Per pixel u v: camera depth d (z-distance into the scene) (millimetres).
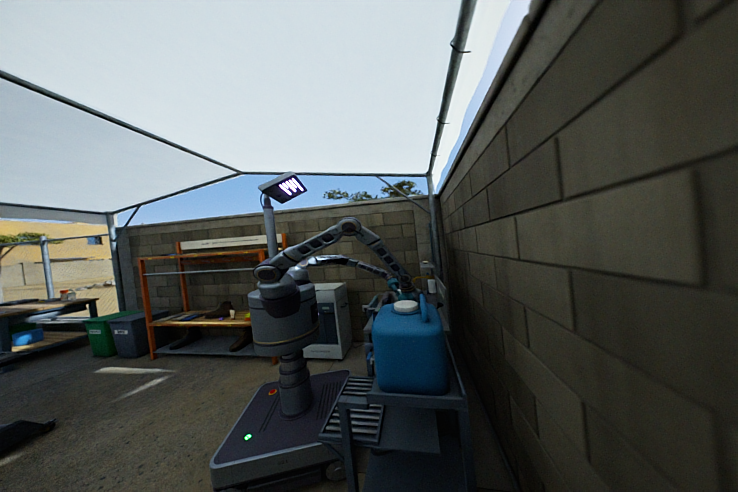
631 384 319
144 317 2273
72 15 623
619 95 288
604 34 300
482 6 549
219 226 2492
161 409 1421
